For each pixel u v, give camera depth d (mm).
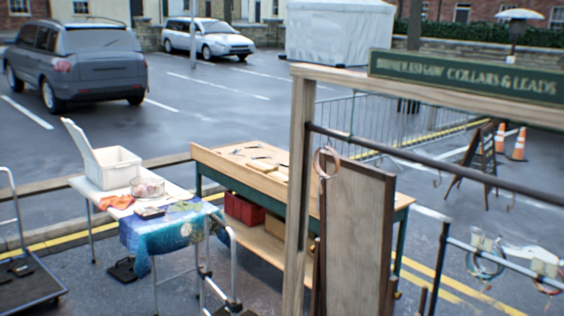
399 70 1221
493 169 5492
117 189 3506
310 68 1425
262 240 3834
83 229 4372
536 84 979
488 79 1052
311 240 3592
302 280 1735
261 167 3513
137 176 3589
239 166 3535
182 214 3140
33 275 3438
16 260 3578
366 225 1953
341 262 2146
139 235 2869
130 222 2995
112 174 3450
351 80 1314
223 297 2357
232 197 4156
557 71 944
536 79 977
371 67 1286
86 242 4179
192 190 5197
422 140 7827
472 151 5496
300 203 1651
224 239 3276
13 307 3077
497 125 8836
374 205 1885
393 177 1763
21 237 3646
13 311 3048
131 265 3826
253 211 4007
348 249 2083
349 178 1948
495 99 1034
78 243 4144
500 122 8803
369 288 2053
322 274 2270
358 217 1975
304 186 1618
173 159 5047
